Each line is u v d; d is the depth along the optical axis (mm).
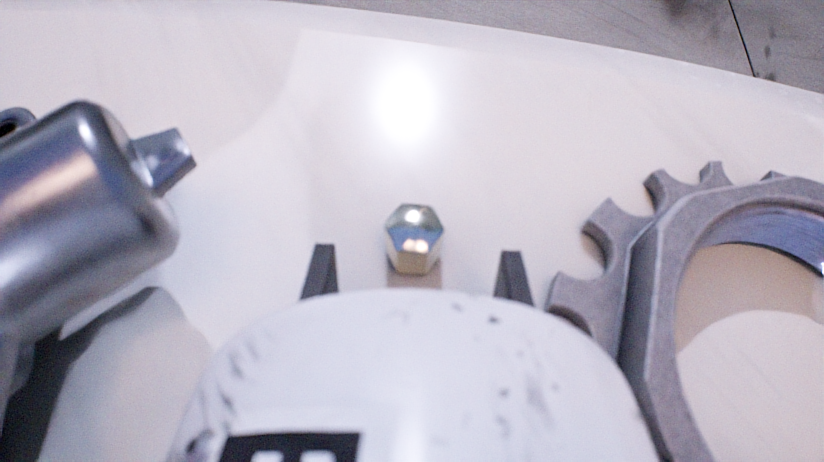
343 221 128
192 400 63
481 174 138
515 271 93
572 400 56
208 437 51
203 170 135
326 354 58
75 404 101
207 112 147
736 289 122
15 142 73
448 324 61
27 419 98
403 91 154
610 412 58
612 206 126
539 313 70
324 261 93
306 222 128
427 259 112
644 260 108
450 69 160
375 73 157
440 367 55
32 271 71
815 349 114
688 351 113
